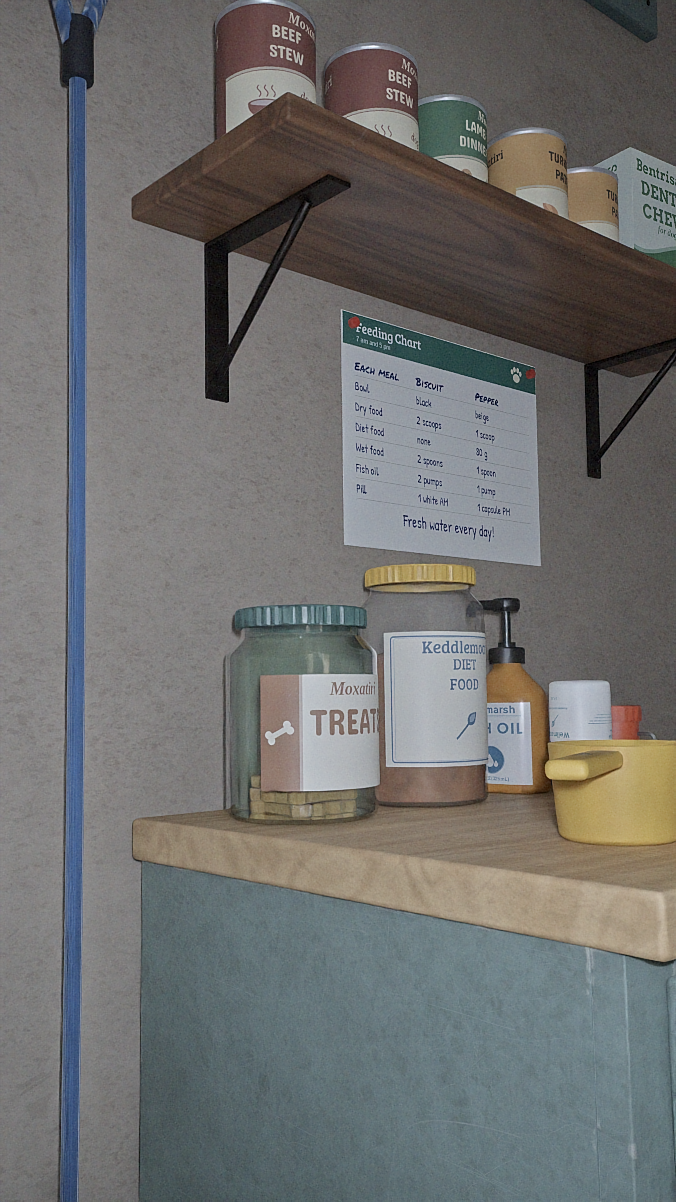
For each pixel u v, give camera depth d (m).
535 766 0.944
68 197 0.827
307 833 0.694
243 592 0.907
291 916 0.671
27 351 0.795
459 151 0.927
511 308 1.066
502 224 0.877
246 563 0.912
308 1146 0.649
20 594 0.777
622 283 1.007
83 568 0.740
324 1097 0.641
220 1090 0.717
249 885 0.704
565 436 1.220
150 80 0.884
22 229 0.800
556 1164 0.517
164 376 0.871
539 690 0.960
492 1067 0.548
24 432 0.788
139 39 0.881
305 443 0.965
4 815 0.757
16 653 0.771
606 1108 0.498
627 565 1.282
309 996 0.655
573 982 0.514
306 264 0.950
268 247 0.914
